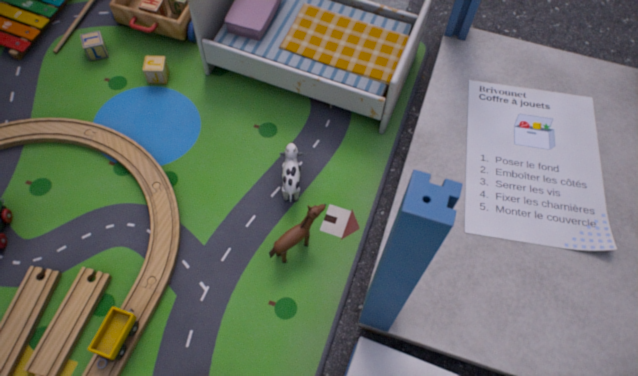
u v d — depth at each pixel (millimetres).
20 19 915
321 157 828
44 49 910
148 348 669
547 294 690
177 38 909
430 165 783
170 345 672
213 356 667
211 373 657
